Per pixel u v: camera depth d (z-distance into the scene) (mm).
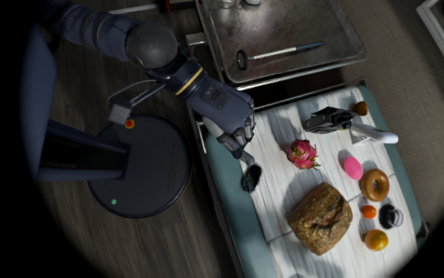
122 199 883
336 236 447
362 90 714
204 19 537
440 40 476
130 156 954
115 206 866
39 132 180
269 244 483
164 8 1502
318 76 1095
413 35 584
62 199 1006
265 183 532
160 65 276
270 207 514
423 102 605
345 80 920
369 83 799
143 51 254
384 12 656
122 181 909
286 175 551
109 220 1040
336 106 660
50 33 360
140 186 921
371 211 529
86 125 1178
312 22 597
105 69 1318
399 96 685
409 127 672
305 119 620
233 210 497
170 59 283
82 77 1265
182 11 1606
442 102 544
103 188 879
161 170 966
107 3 1486
